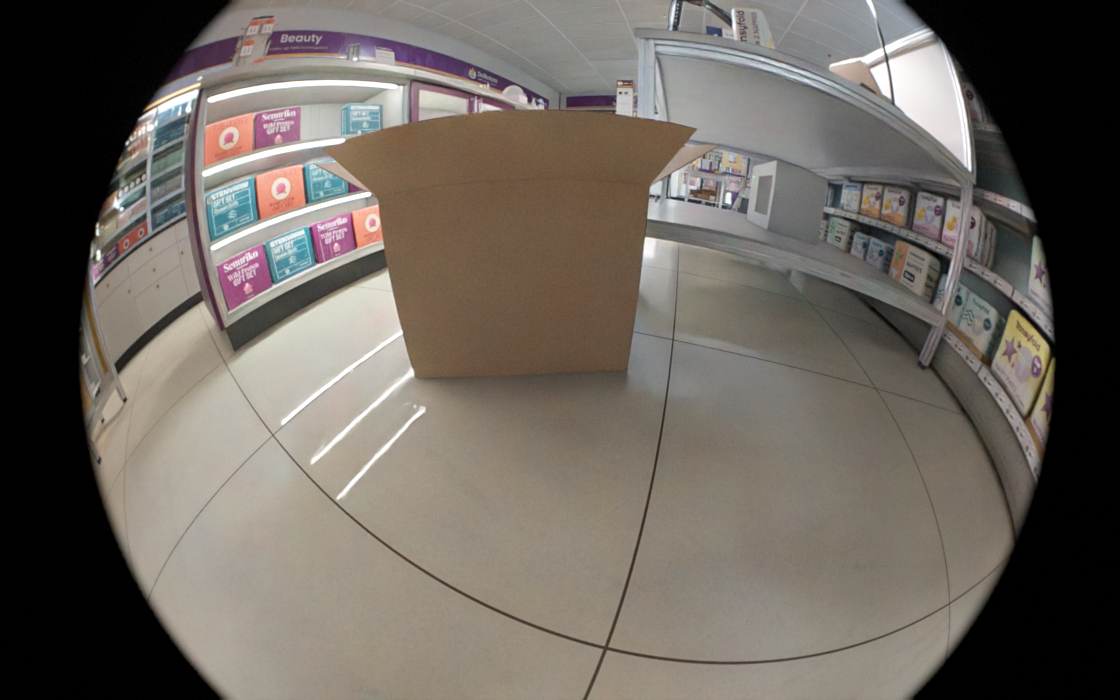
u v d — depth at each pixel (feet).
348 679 0.341
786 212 3.096
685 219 2.787
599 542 0.931
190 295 3.328
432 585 0.741
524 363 1.718
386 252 1.273
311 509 0.865
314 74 1.429
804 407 1.503
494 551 0.884
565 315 1.580
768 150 4.898
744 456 1.236
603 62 14.546
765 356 2.005
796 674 0.350
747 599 0.673
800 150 3.850
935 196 1.478
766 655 0.466
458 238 1.297
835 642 0.383
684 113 3.852
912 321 2.343
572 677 0.516
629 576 0.815
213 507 0.617
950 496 0.583
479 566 0.829
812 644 0.427
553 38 11.040
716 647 0.548
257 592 0.437
